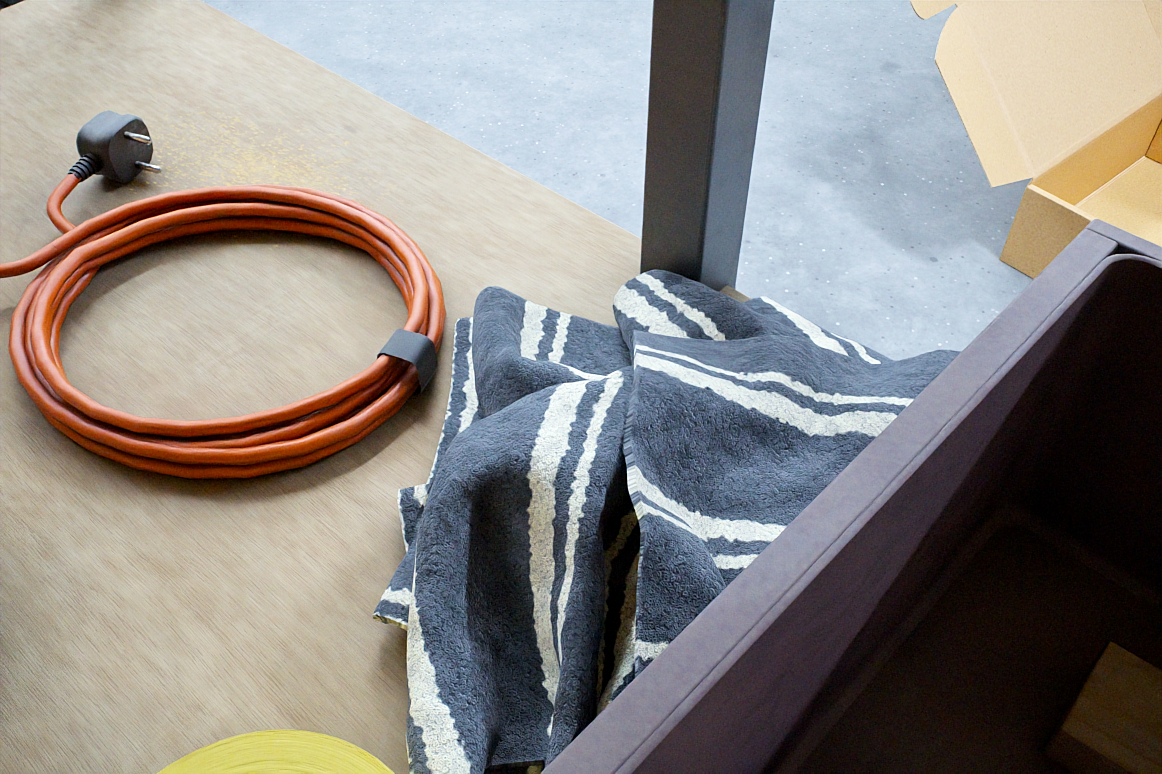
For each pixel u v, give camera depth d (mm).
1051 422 414
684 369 439
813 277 902
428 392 518
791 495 414
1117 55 920
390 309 560
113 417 479
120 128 620
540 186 634
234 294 570
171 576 446
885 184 992
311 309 561
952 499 362
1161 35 949
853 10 1226
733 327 504
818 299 883
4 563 452
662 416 415
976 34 843
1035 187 854
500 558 406
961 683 401
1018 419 378
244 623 430
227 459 472
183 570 448
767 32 467
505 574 405
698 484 414
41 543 459
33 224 614
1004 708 393
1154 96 939
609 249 592
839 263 915
